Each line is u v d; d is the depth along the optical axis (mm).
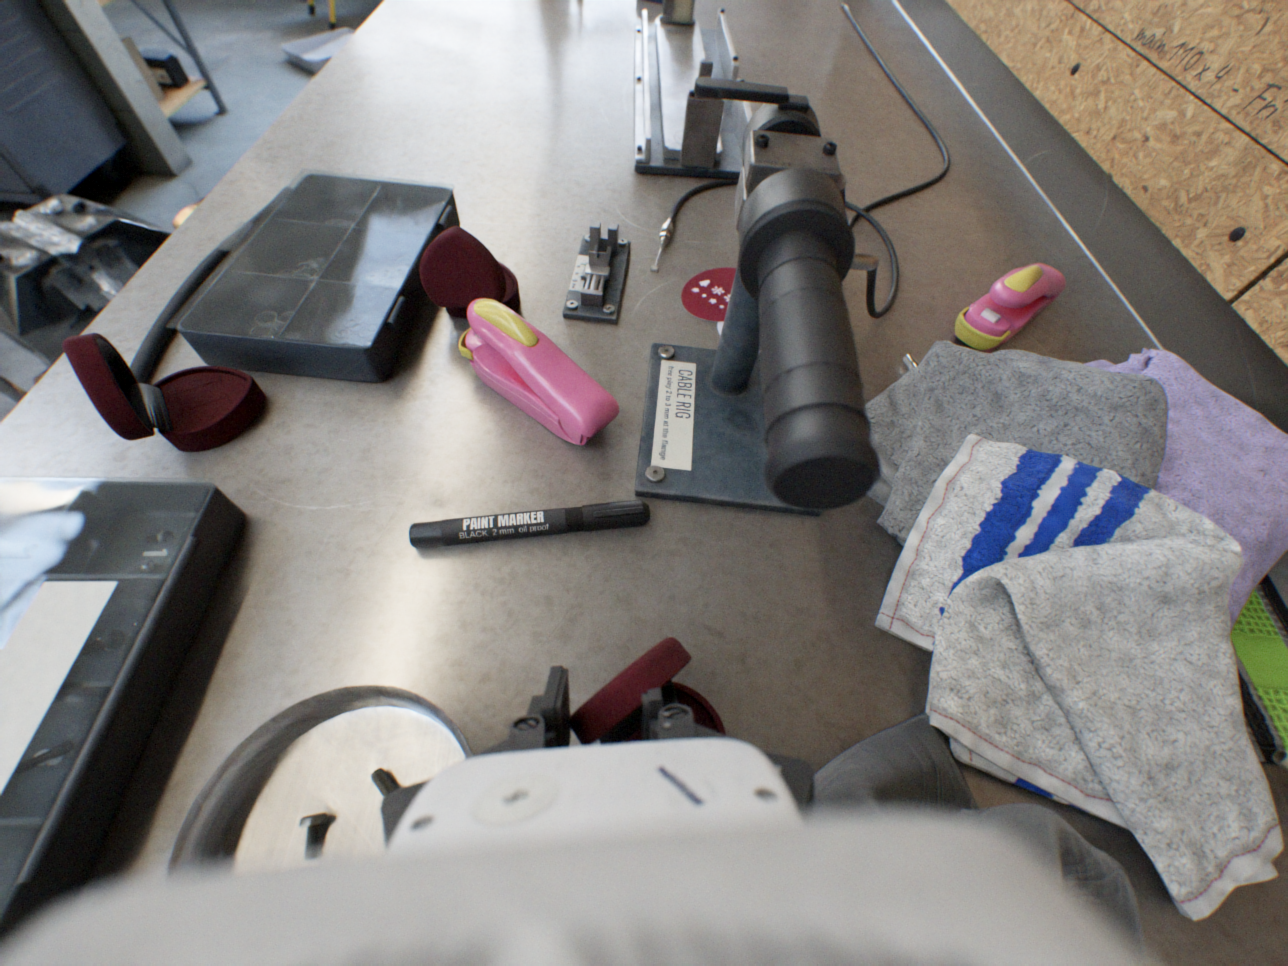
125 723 232
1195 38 429
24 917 192
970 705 260
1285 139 366
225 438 337
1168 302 455
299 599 287
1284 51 369
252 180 510
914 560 309
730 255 494
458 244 357
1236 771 244
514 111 629
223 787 213
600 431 366
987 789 258
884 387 409
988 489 299
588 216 514
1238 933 233
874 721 272
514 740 174
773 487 170
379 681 267
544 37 766
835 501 173
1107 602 264
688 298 453
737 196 285
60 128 1732
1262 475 311
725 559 318
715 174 564
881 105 711
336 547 306
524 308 433
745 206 244
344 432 351
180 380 345
